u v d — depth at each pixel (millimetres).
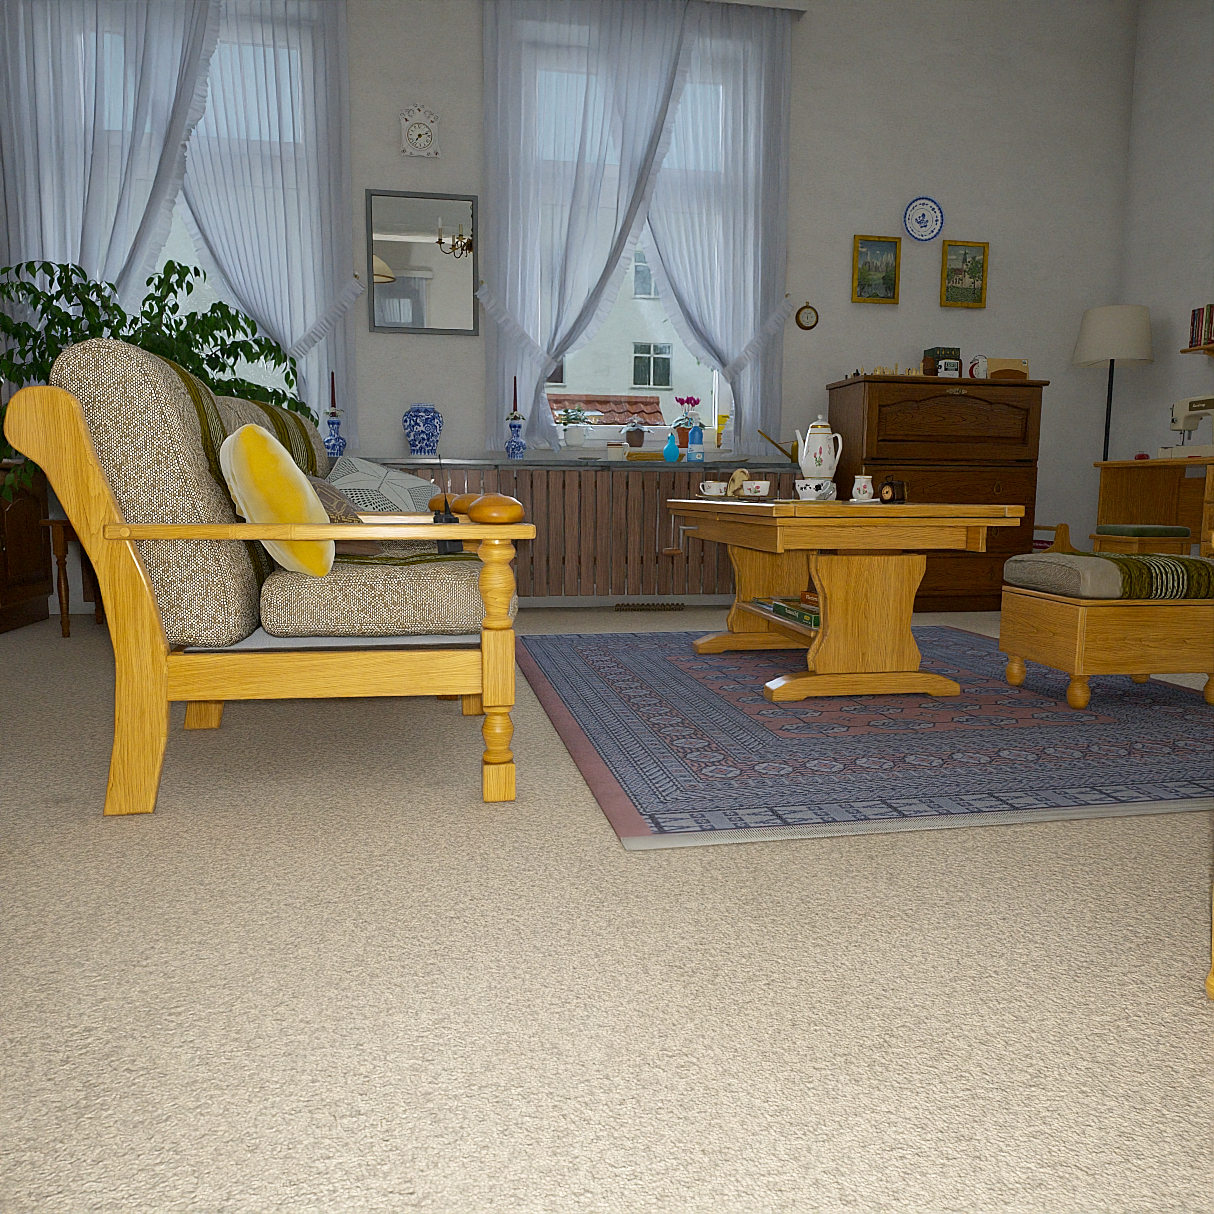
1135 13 5043
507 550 1766
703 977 1173
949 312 5064
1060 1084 966
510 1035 1046
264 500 1757
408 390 4625
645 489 4611
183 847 1584
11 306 4278
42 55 4240
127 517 1705
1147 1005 1117
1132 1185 826
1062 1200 808
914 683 2752
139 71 4169
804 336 4940
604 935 1282
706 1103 932
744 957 1225
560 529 4562
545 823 1712
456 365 4650
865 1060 1005
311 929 1293
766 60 4678
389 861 1531
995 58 4939
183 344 3718
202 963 1199
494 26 4410
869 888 1441
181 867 1501
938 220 4975
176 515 1722
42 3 4089
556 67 4495
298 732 2336
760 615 3196
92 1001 1108
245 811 1763
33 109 4128
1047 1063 1002
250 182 4354
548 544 4642
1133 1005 1117
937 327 5062
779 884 1453
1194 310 4525
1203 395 4652
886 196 4926
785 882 1461
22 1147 863
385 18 4405
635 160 4592
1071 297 5177
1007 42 4940
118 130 4198
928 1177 833
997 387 4671
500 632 1783
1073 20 4988
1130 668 2597
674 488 4640
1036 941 1275
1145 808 1800
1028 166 5042
